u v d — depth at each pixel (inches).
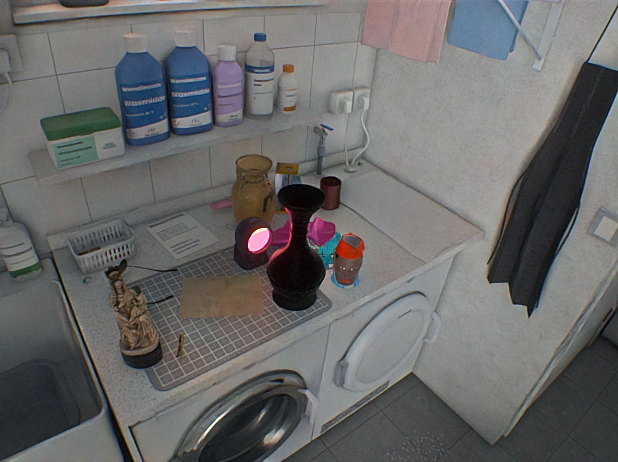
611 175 41.67
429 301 64.94
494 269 55.14
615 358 83.75
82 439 32.46
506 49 42.98
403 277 47.98
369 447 66.18
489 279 56.81
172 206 54.00
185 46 41.06
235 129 48.11
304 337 47.16
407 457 65.12
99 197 47.88
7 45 33.84
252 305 42.32
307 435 63.51
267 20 49.29
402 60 58.94
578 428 70.30
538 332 54.32
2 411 42.46
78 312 39.82
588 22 38.90
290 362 48.49
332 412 64.45
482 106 51.33
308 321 41.31
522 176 49.22
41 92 38.71
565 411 73.09
